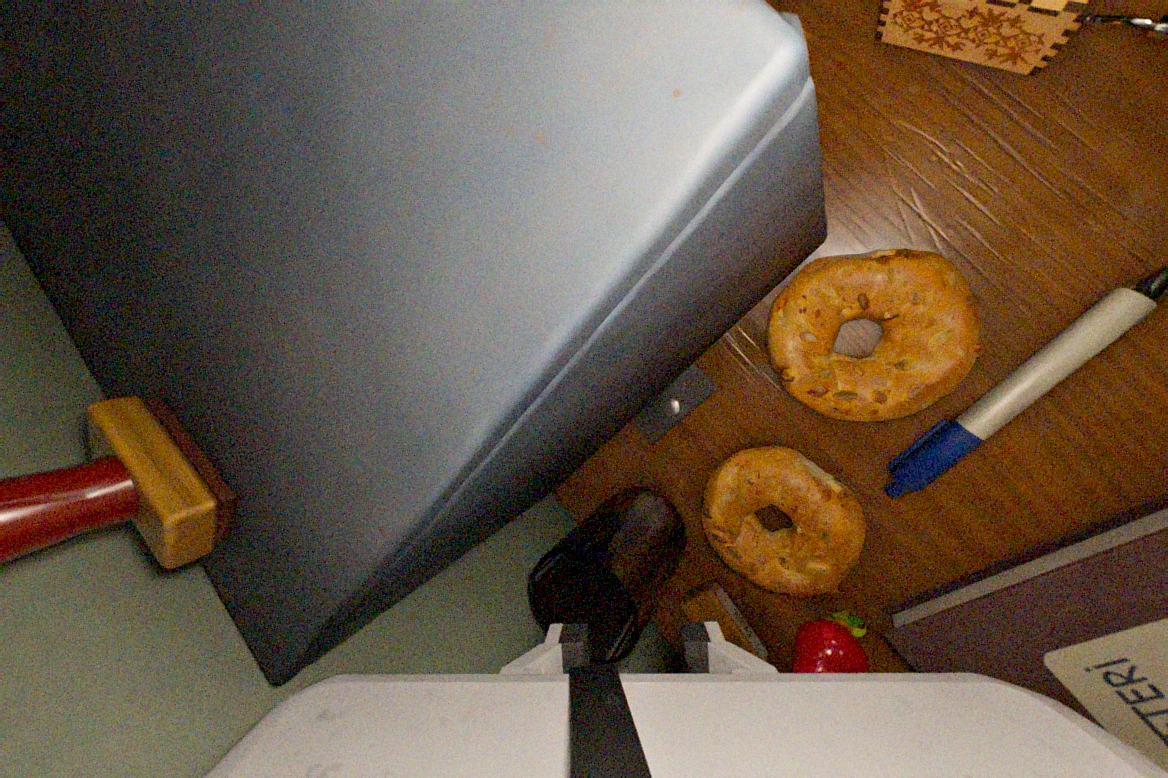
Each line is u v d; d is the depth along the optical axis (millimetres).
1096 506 196
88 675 154
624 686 116
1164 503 184
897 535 238
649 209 60
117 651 162
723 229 81
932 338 191
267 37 91
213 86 105
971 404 210
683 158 56
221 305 126
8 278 215
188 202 123
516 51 65
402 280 87
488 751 97
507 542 301
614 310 79
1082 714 196
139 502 140
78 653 156
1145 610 179
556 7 60
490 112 69
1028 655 201
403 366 92
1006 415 195
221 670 175
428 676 127
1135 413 184
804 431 250
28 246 210
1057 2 144
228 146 107
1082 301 185
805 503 231
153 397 170
